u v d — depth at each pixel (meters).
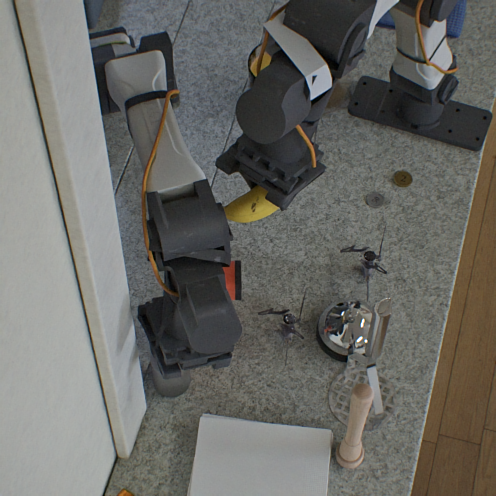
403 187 1.739
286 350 1.591
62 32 0.876
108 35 1.684
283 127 1.207
